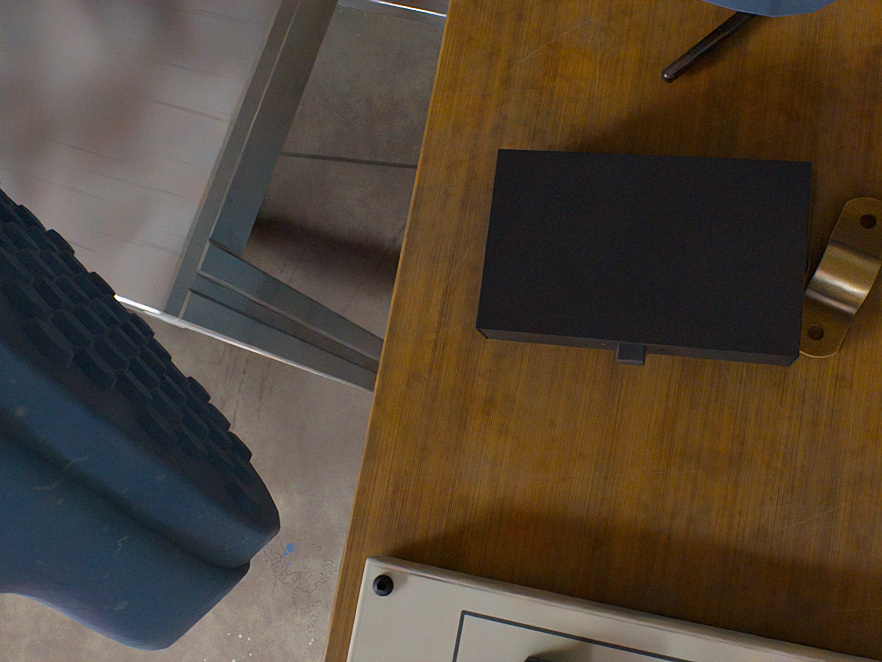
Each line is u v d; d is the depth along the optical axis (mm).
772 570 320
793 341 306
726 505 327
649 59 364
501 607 325
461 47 385
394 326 371
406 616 333
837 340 326
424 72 1384
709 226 320
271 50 420
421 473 357
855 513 316
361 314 1341
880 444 318
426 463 358
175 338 1410
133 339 69
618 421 342
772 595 318
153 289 404
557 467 345
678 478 333
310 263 1375
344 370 624
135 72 427
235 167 426
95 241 416
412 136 1370
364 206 1370
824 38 348
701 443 333
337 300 1354
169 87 420
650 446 338
